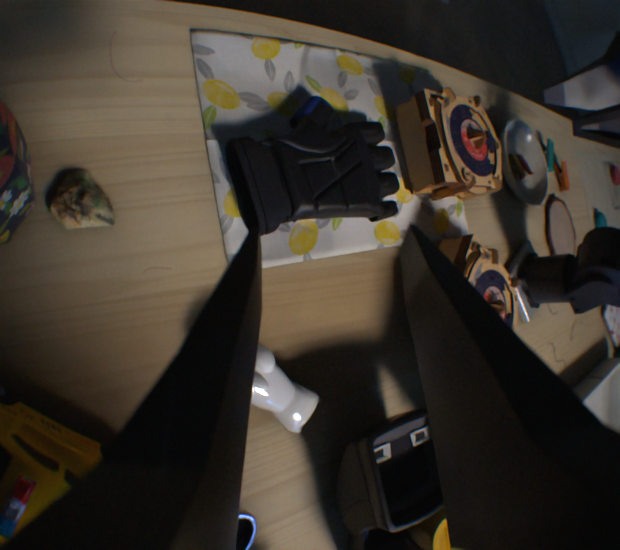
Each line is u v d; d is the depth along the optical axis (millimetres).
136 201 220
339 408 290
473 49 1794
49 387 191
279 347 266
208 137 243
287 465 265
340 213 268
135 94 218
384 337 315
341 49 304
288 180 241
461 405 69
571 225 519
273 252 265
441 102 287
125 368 214
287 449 266
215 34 245
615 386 593
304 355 276
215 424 50
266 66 266
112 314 211
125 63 214
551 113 531
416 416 250
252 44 260
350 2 1349
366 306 306
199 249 239
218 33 246
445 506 80
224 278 72
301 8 1224
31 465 147
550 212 479
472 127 318
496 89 438
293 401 235
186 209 236
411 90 346
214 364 58
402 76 341
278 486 261
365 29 1379
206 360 58
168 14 228
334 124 296
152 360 222
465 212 379
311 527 273
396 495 250
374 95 320
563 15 2425
